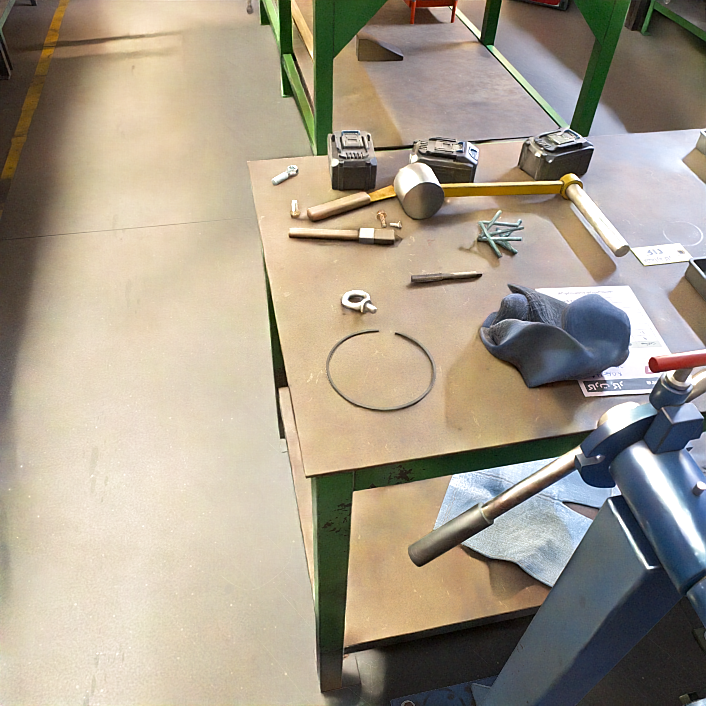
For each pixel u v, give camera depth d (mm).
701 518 525
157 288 2125
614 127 3089
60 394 1790
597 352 782
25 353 1896
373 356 829
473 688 1261
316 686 1283
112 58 3450
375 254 983
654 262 993
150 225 2375
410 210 1036
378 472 730
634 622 663
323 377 800
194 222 2399
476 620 1176
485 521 690
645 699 1288
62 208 2432
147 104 3076
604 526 621
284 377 1527
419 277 933
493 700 1031
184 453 1667
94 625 1351
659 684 1309
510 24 4059
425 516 1317
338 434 738
